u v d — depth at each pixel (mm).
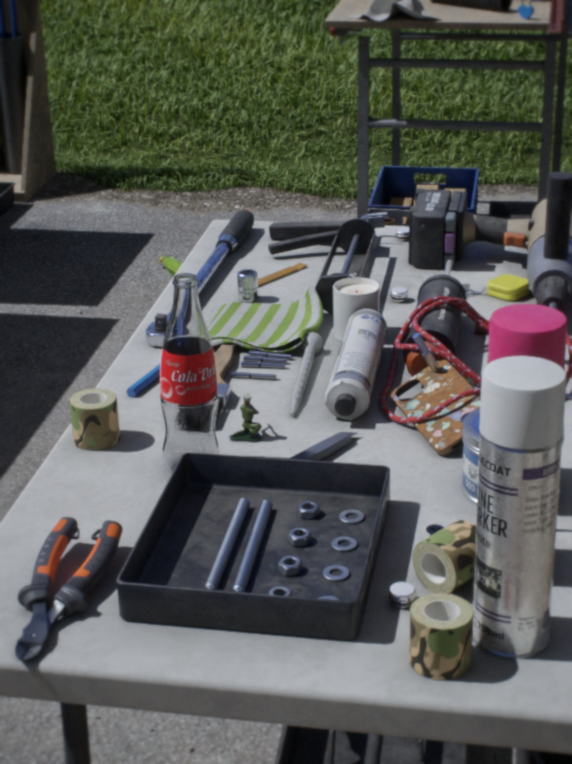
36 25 4708
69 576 1290
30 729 2243
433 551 1234
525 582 1131
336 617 1179
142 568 1283
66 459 1495
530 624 1150
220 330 1787
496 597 1143
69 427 1564
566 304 1742
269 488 1415
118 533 1310
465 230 1982
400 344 1627
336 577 1266
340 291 1754
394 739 2193
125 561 1311
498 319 1180
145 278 4035
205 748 2191
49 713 2278
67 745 1325
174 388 1406
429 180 4808
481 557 1142
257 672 1154
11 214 4589
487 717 1108
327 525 1352
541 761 1731
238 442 1520
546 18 3244
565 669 1147
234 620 1200
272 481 1412
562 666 1151
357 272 1958
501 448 1087
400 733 1131
